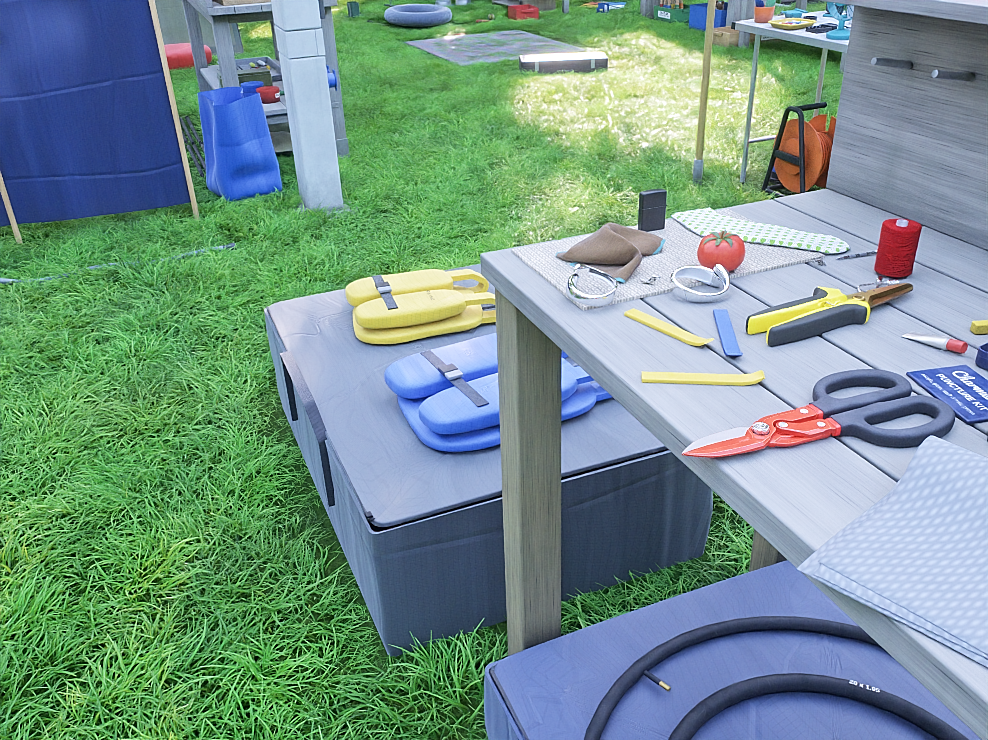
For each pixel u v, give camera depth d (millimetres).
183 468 2225
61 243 3641
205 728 1577
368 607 1799
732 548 1933
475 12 9141
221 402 2523
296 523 2081
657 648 1403
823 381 860
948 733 1253
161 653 1684
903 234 1065
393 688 1637
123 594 1867
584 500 1720
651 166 4363
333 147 3847
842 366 914
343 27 8475
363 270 3278
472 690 1628
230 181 4110
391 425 1844
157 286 3250
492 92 5966
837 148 1361
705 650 1424
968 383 868
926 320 998
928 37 1174
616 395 925
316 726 1556
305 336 2215
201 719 1597
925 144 1213
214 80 5154
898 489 707
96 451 2313
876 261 1104
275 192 4263
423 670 1633
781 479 750
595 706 1336
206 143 4203
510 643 1533
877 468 768
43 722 1612
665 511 1827
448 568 1659
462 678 1654
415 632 1699
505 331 1226
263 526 2054
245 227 3760
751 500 738
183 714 1579
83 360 2745
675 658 1411
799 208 1328
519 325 1190
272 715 1579
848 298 1021
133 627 1790
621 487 1743
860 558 656
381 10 9521
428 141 4925
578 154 4559
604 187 4059
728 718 1311
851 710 1318
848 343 956
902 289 1042
